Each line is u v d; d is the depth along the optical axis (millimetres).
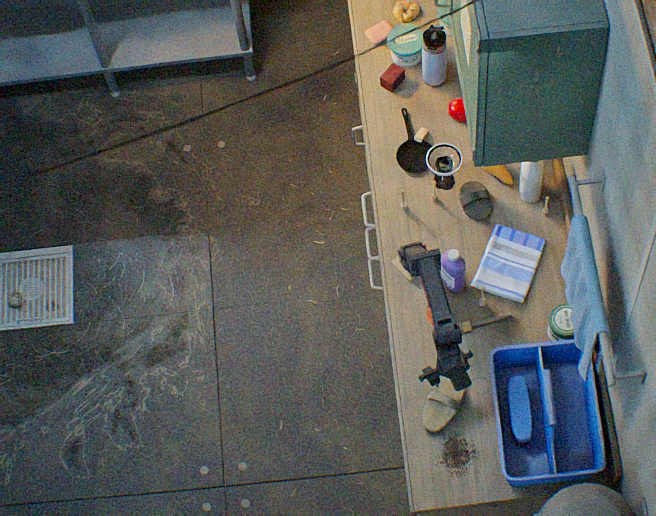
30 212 5485
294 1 5931
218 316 5209
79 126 5677
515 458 3945
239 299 5240
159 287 5285
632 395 3569
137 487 4885
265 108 5665
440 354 3765
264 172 5513
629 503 3757
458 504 3891
